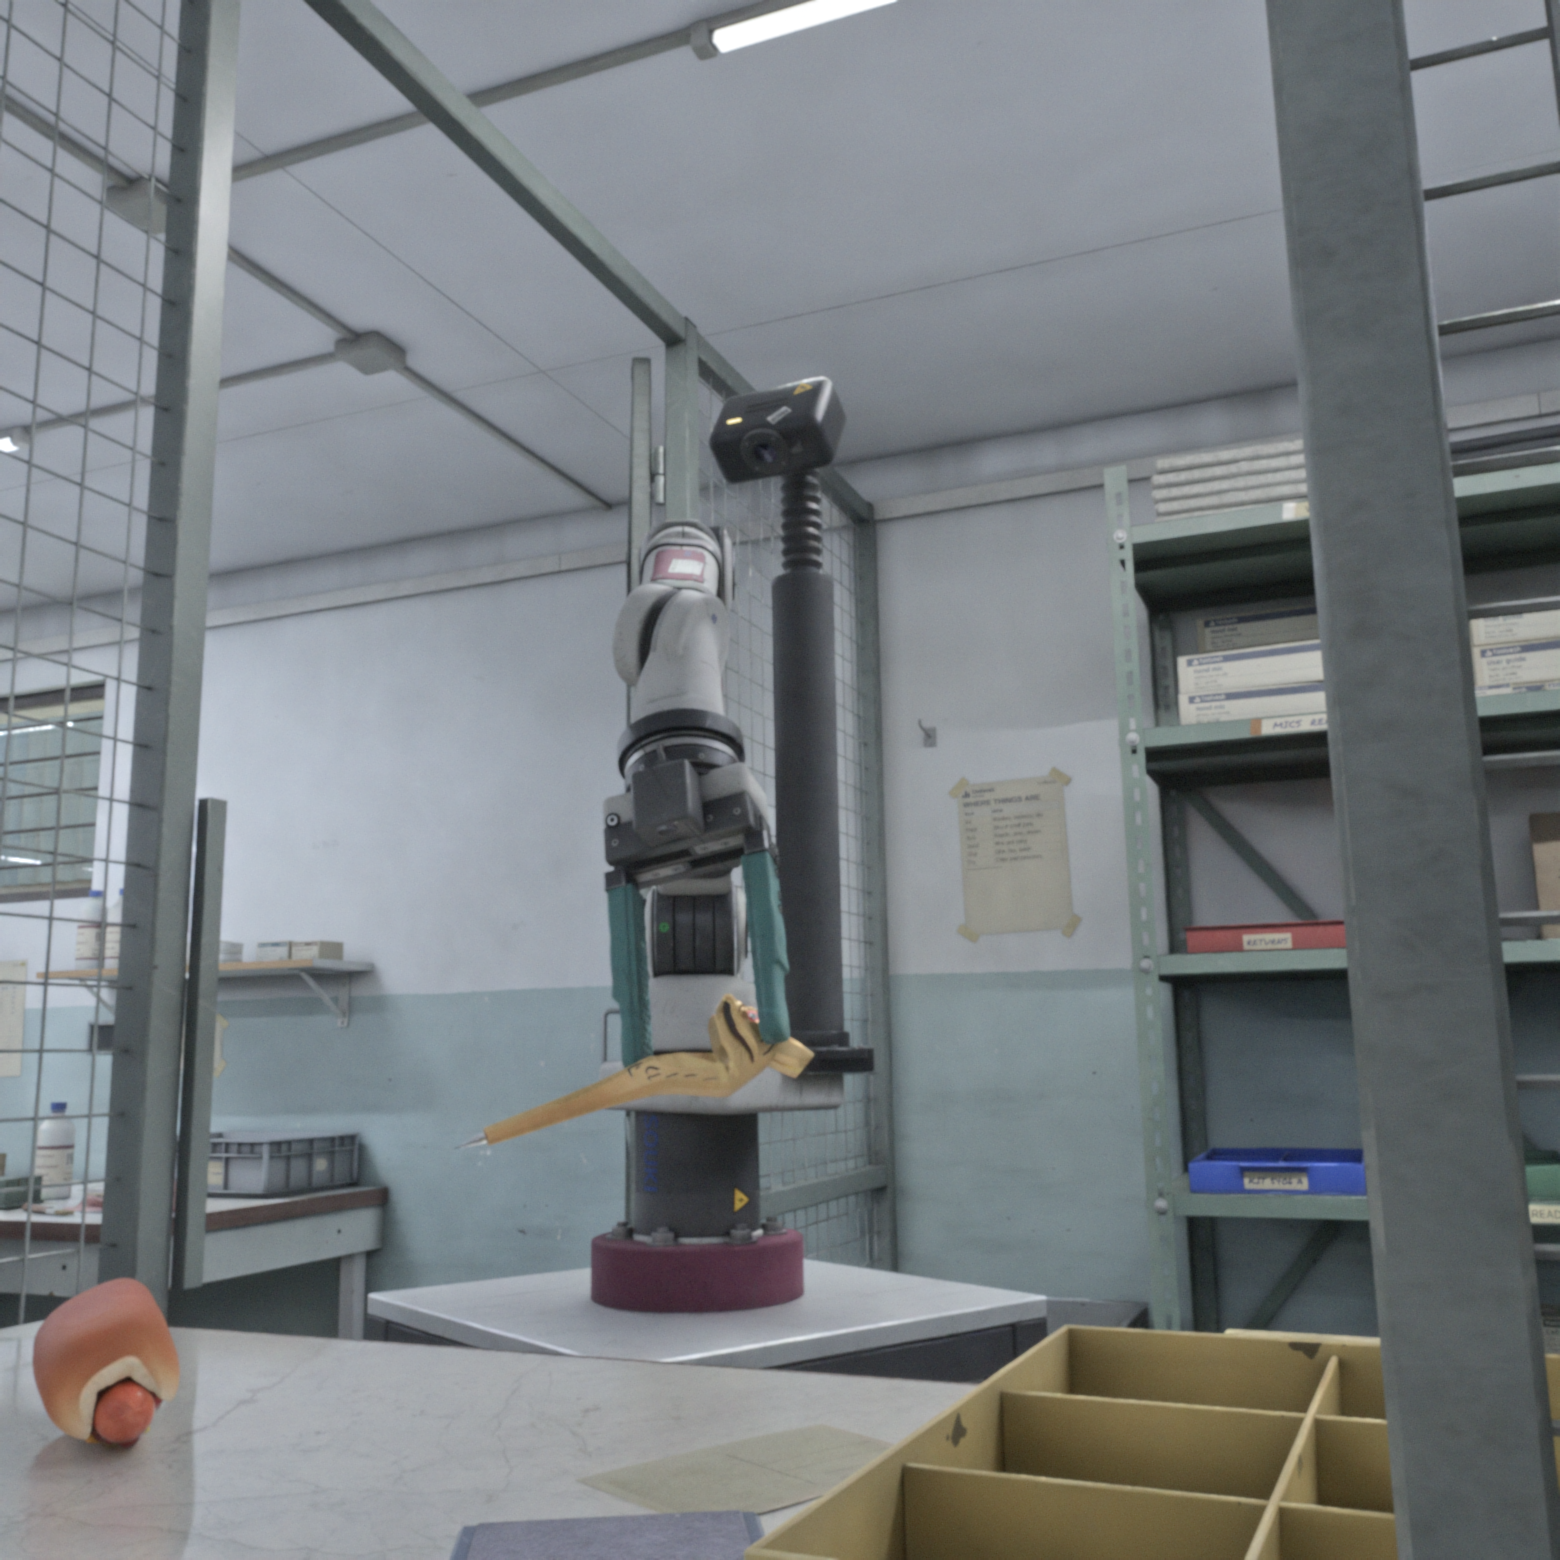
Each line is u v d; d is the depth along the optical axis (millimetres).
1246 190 2160
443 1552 537
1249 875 2689
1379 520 238
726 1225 1143
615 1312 1100
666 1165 1149
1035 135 2022
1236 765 2671
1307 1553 451
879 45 1836
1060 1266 2706
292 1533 561
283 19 1773
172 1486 626
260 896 3565
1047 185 2139
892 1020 2905
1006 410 2889
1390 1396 218
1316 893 2639
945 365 2695
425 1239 3234
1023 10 1778
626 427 2939
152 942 1196
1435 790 228
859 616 2989
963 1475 497
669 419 2262
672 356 2278
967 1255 2774
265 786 3614
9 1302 3664
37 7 1746
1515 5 1783
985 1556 490
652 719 780
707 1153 1147
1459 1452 212
